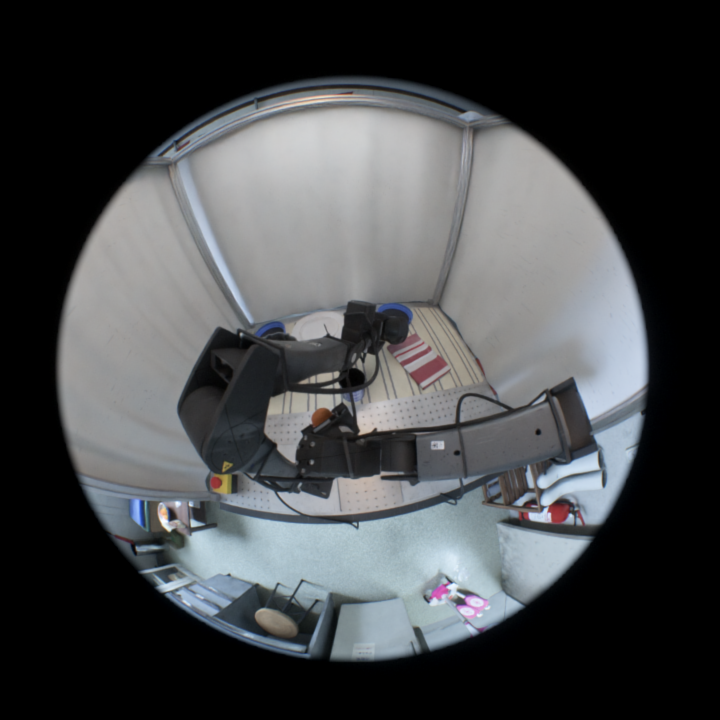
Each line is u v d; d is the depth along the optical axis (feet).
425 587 1.446
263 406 0.421
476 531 2.189
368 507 1.158
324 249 1.862
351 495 1.208
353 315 1.078
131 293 0.515
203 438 0.270
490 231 1.085
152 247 0.578
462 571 1.510
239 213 1.160
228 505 1.073
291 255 1.852
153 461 0.618
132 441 0.482
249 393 0.358
